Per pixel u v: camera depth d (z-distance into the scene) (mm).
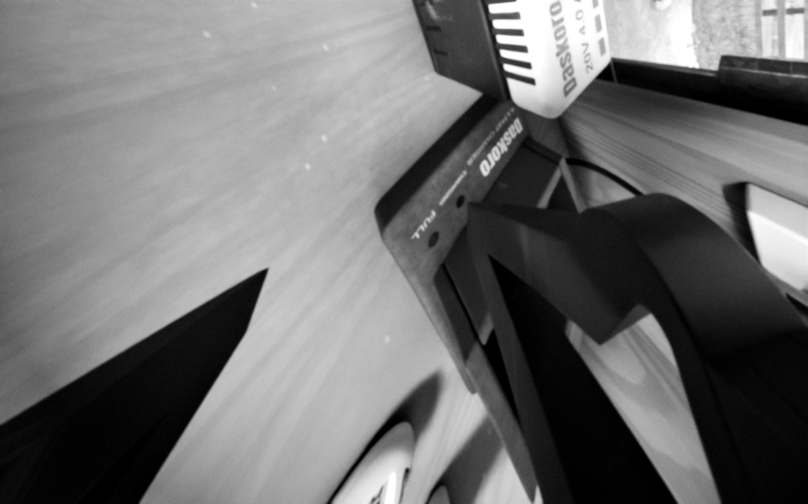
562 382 56
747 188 188
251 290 68
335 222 155
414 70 185
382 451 172
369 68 164
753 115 183
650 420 294
